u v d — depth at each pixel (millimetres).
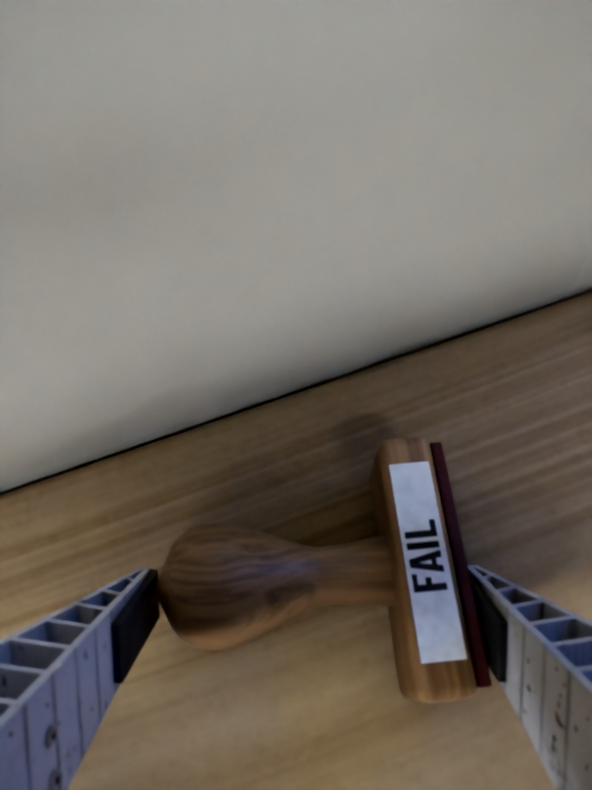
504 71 108
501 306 191
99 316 128
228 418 183
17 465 171
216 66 88
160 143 96
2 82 79
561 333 190
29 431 157
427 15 92
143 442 186
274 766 138
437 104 109
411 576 128
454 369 186
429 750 138
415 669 121
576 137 131
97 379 148
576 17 102
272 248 128
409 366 188
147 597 139
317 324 162
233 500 170
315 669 148
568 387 181
